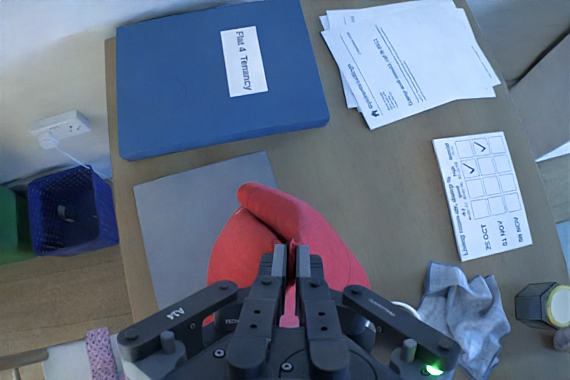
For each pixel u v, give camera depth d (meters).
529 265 0.620
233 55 0.638
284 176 0.639
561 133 1.186
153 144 0.594
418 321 0.147
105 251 1.311
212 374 0.119
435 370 0.129
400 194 0.640
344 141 0.658
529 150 0.674
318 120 0.622
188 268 0.573
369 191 0.639
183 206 0.595
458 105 0.687
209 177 0.608
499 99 0.697
